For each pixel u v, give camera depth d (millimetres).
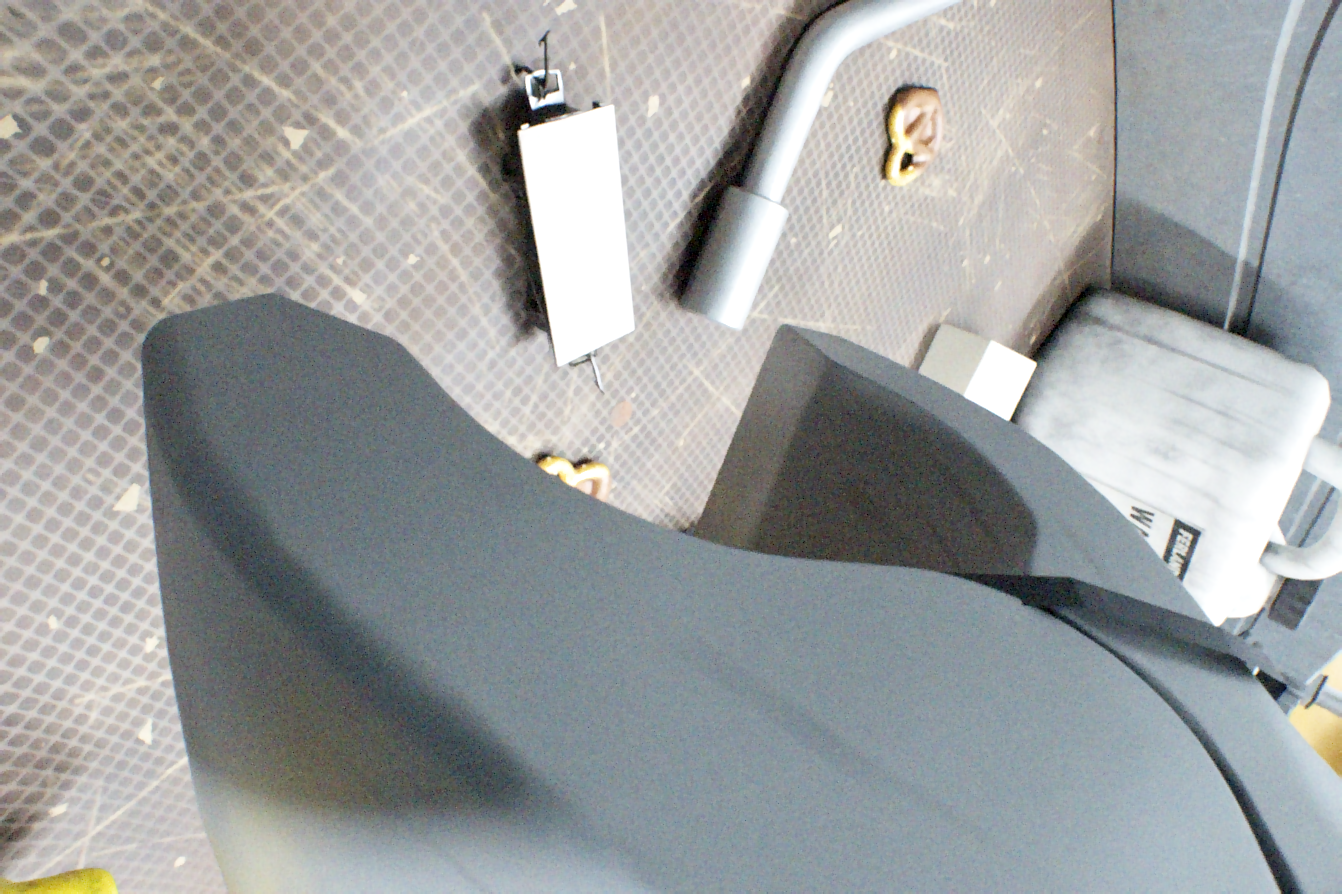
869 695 58
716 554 66
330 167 186
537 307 238
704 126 263
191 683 77
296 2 164
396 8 180
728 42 255
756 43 263
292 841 66
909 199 371
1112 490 569
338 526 57
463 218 216
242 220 177
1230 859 53
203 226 171
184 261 172
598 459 296
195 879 243
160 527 77
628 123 241
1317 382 486
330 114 181
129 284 165
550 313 231
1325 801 62
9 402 155
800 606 64
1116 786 57
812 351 129
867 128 325
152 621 200
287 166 179
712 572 64
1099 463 555
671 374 304
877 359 132
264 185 177
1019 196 452
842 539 122
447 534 59
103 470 177
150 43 147
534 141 204
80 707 193
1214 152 471
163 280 170
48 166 144
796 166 304
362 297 205
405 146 196
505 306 237
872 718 56
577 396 274
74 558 179
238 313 92
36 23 134
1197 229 532
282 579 53
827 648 60
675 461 330
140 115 152
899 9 277
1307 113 406
